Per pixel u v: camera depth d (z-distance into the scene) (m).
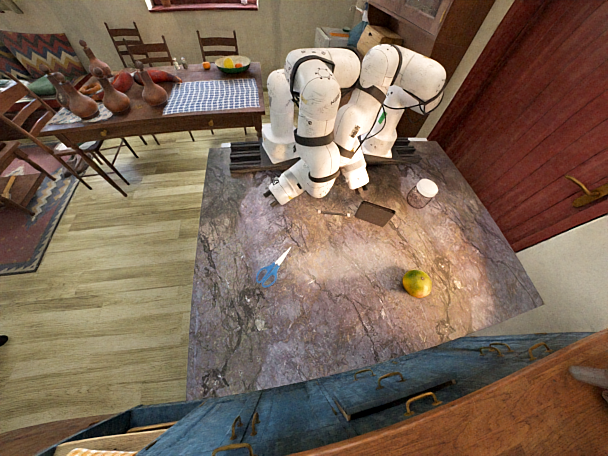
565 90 0.713
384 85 0.408
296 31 2.219
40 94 1.713
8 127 1.854
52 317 1.139
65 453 0.555
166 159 1.949
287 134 0.664
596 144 0.651
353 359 0.455
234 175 0.723
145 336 1.159
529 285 0.586
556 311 0.736
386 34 1.429
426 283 0.500
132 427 0.856
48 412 0.903
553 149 0.792
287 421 0.596
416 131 1.479
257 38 2.219
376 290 0.547
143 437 0.602
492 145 1.088
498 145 1.052
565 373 0.465
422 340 0.486
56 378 0.981
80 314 1.172
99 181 1.745
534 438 0.390
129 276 1.336
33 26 1.675
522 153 0.931
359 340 0.478
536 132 0.850
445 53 0.993
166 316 1.232
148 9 1.776
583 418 0.415
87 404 0.942
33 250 1.344
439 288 0.562
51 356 1.032
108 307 1.217
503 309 0.539
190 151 2.031
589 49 0.635
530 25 0.774
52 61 1.834
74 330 1.120
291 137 0.684
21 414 0.888
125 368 1.057
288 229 0.625
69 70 1.930
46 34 1.688
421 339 0.487
